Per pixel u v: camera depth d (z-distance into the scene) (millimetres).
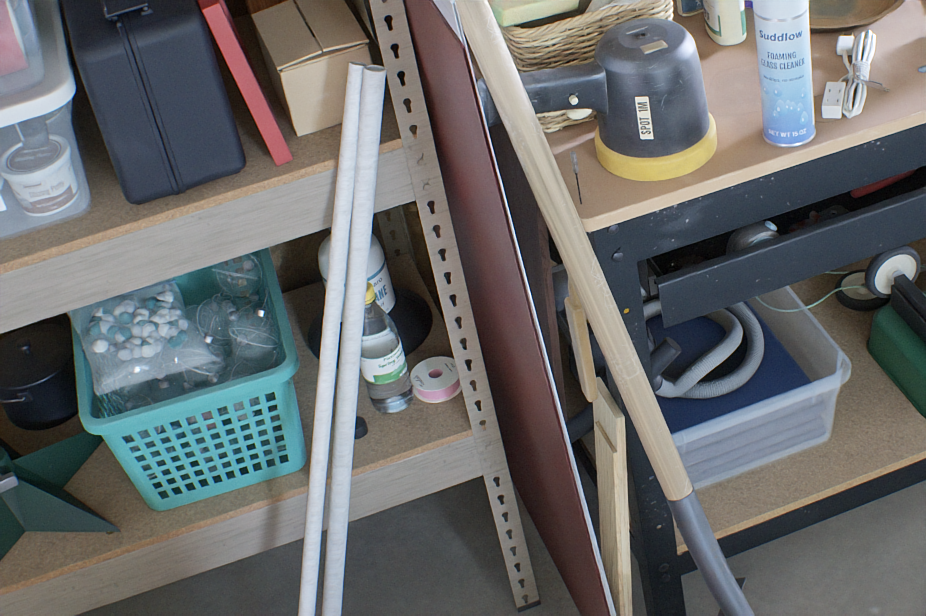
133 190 1826
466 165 1823
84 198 1899
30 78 1774
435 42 1710
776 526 2332
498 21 1920
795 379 2401
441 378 2279
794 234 2001
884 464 2357
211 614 2526
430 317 2421
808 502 2331
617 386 1922
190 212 1865
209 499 2163
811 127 1931
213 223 1885
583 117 1889
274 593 2550
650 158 1893
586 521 2014
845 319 2636
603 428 2149
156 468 2091
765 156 1923
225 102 1815
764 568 2478
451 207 2106
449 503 2675
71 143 2011
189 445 2090
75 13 1789
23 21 1854
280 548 2631
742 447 2369
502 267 1844
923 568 2436
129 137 1787
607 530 2245
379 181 1942
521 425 2254
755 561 2492
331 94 1936
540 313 2262
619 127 1884
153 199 1848
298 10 2014
